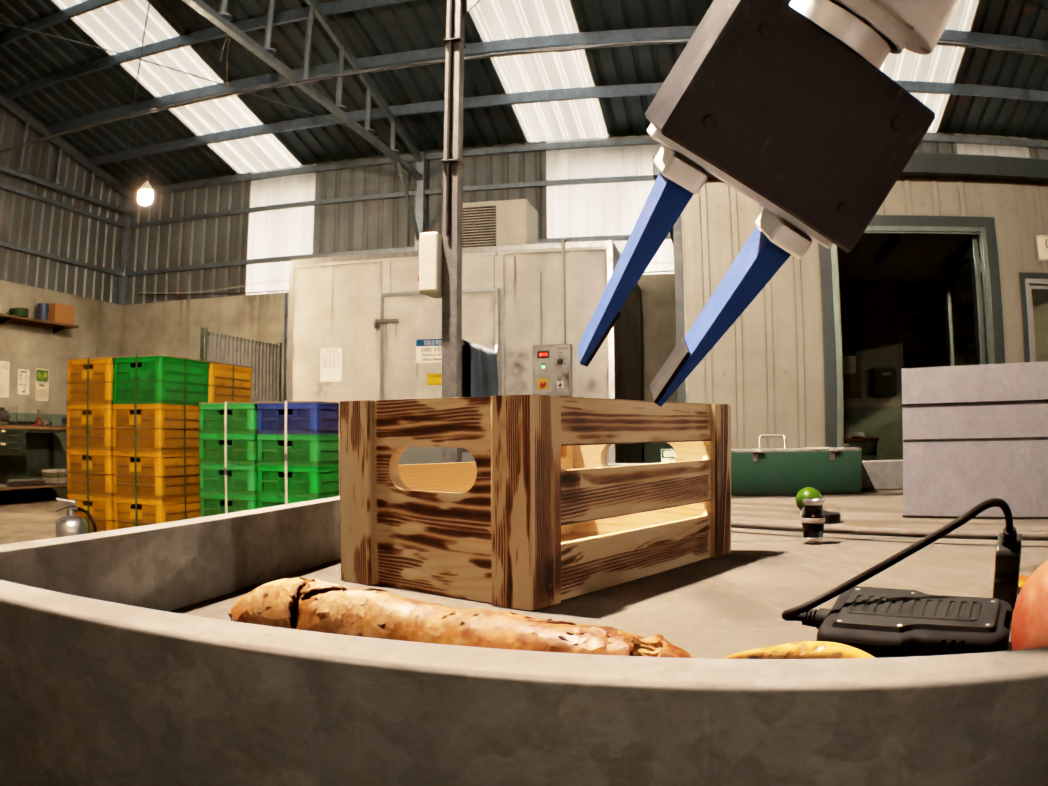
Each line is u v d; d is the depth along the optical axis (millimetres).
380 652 303
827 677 256
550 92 9197
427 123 10012
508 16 7958
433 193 10517
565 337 7324
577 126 9978
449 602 754
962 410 1272
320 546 955
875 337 9124
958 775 232
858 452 1872
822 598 546
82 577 563
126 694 322
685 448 1051
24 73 8459
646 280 9820
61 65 8459
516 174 10359
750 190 398
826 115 362
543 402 734
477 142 10433
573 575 773
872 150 368
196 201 11424
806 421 5162
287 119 9929
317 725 296
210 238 11308
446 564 780
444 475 954
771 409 5208
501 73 8946
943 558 893
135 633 321
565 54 8550
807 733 248
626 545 847
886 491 1908
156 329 11296
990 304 4898
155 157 10811
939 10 333
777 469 1913
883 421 9065
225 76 8972
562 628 473
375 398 7721
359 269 7815
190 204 11417
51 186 9771
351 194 10875
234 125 10034
